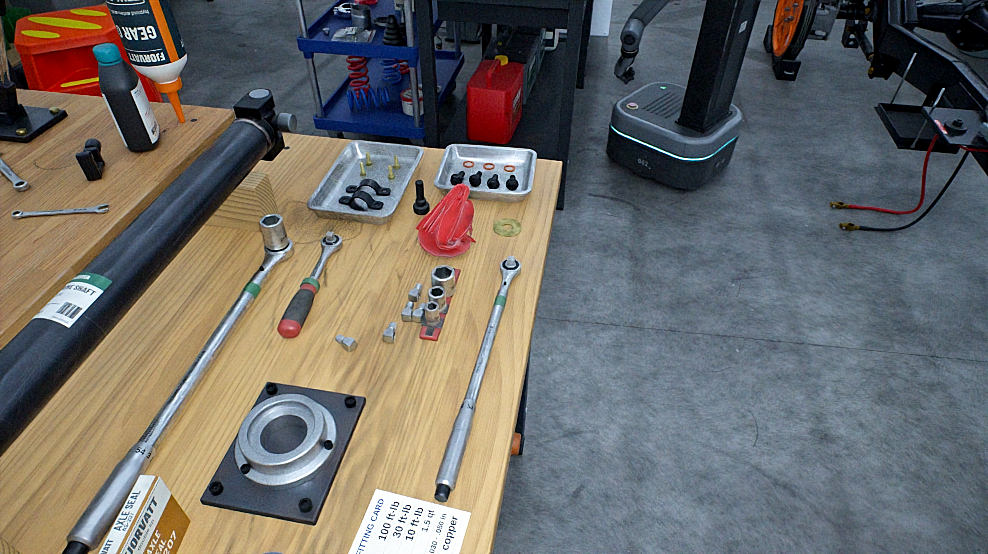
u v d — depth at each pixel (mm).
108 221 864
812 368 1825
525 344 764
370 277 854
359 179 1029
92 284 656
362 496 614
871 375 1807
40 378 585
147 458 626
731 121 2431
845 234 2303
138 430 669
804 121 2951
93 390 709
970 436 1654
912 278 2122
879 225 2345
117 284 673
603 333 1926
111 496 586
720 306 2017
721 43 2148
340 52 2318
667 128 2385
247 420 630
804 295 2057
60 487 619
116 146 1015
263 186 897
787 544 1435
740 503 1510
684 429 1667
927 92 2476
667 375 1804
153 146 1001
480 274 860
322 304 814
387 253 893
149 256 715
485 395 706
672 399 1740
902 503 1512
